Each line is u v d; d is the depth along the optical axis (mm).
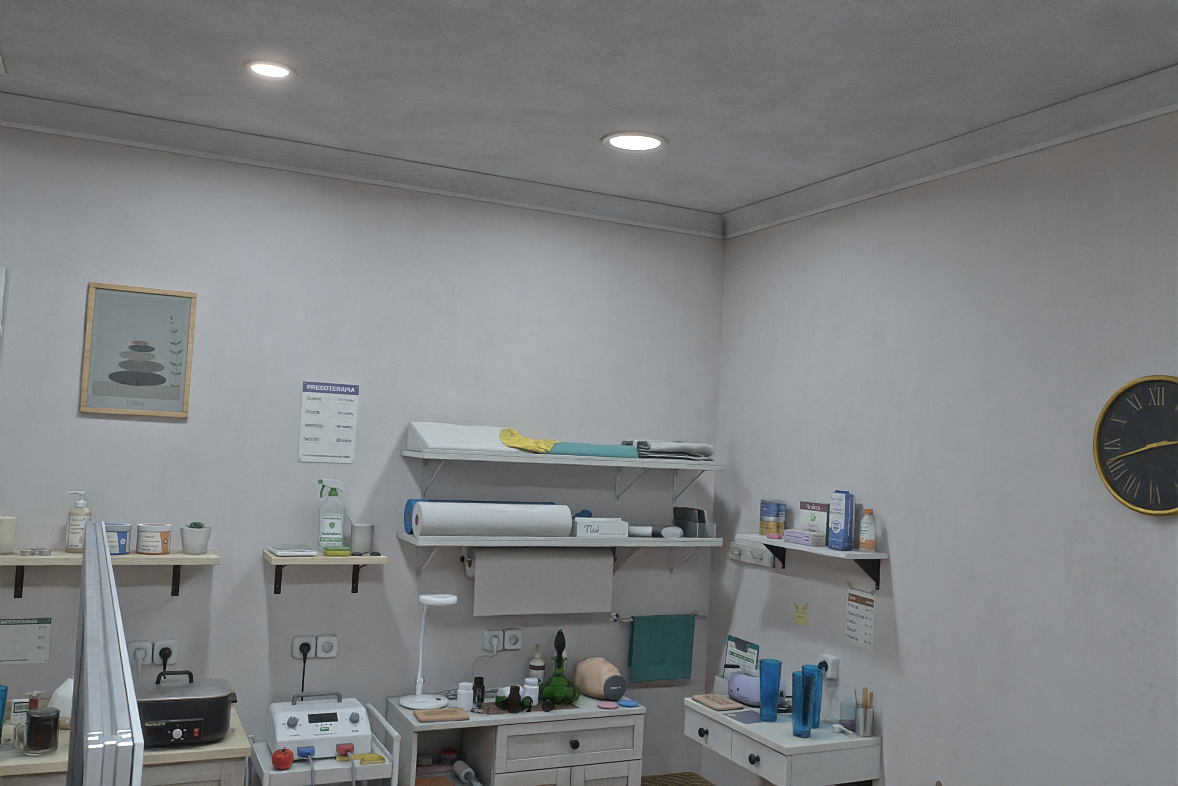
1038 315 2949
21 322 3303
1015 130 3022
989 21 2345
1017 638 2935
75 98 3265
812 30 2450
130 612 3423
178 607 3489
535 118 3237
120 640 1005
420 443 3675
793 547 3612
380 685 3788
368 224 3814
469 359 3975
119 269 3436
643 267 4328
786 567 3946
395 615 3820
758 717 3578
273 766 3295
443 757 3815
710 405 4457
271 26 2596
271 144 3620
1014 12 2291
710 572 4432
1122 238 2717
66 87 3159
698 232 4439
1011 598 2965
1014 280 3038
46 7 2542
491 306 4021
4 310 3283
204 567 3529
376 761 3352
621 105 3069
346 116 3315
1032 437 2938
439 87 2992
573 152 3596
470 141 3527
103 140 3414
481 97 3062
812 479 3840
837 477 3710
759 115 3094
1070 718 2756
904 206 3490
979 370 3137
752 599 4135
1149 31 2349
